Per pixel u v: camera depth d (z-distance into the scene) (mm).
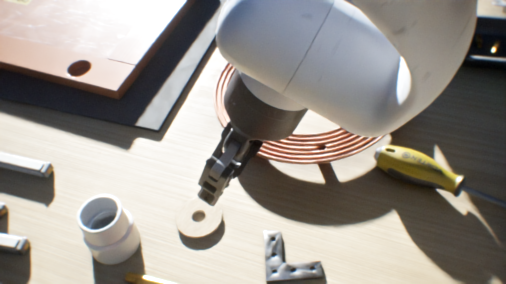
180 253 678
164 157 772
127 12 950
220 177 545
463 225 653
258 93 507
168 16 922
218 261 665
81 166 781
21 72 905
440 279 617
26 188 770
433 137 736
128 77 849
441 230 653
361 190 700
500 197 669
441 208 670
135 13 945
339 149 718
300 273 638
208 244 680
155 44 892
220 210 703
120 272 672
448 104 766
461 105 762
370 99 381
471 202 670
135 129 811
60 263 690
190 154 770
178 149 778
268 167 740
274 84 402
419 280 619
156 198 732
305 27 376
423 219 664
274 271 648
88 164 782
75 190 757
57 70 875
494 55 805
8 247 703
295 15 376
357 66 377
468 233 646
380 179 706
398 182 700
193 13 950
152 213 718
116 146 796
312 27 377
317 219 682
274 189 717
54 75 871
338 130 737
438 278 618
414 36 291
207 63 877
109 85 839
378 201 687
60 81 876
